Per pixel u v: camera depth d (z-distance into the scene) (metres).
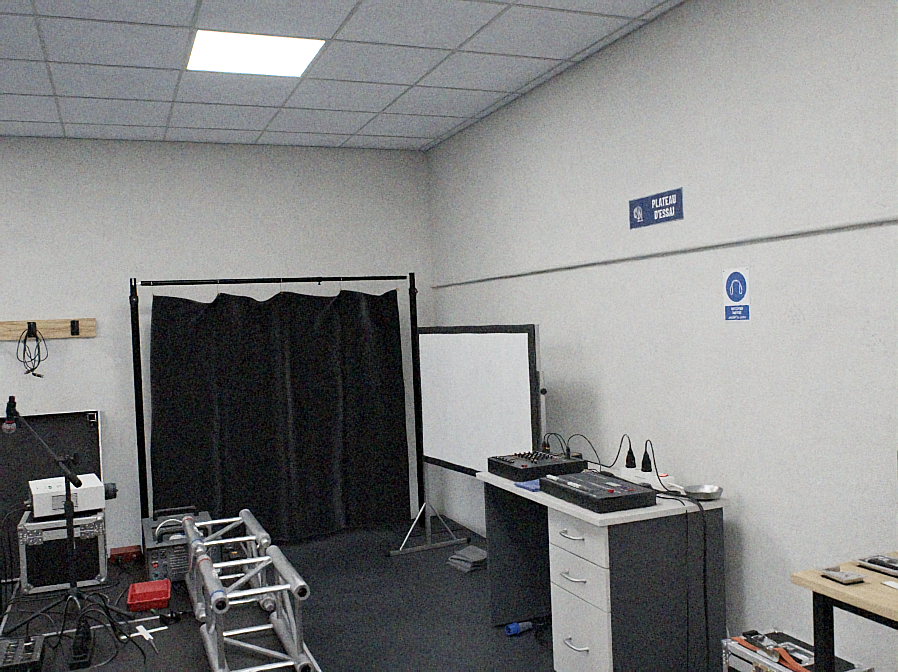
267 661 2.656
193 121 5.043
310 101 4.716
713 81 3.285
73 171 5.323
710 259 3.354
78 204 5.335
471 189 5.516
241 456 5.458
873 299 2.638
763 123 3.046
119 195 5.428
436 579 4.714
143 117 4.891
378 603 4.349
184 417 5.319
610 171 3.990
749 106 3.108
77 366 5.333
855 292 2.702
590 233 4.182
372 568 4.977
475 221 5.480
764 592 3.151
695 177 3.415
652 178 3.685
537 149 4.652
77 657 2.602
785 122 2.946
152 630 2.968
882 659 2.661
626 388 3.950
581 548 3.124
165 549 3.525
